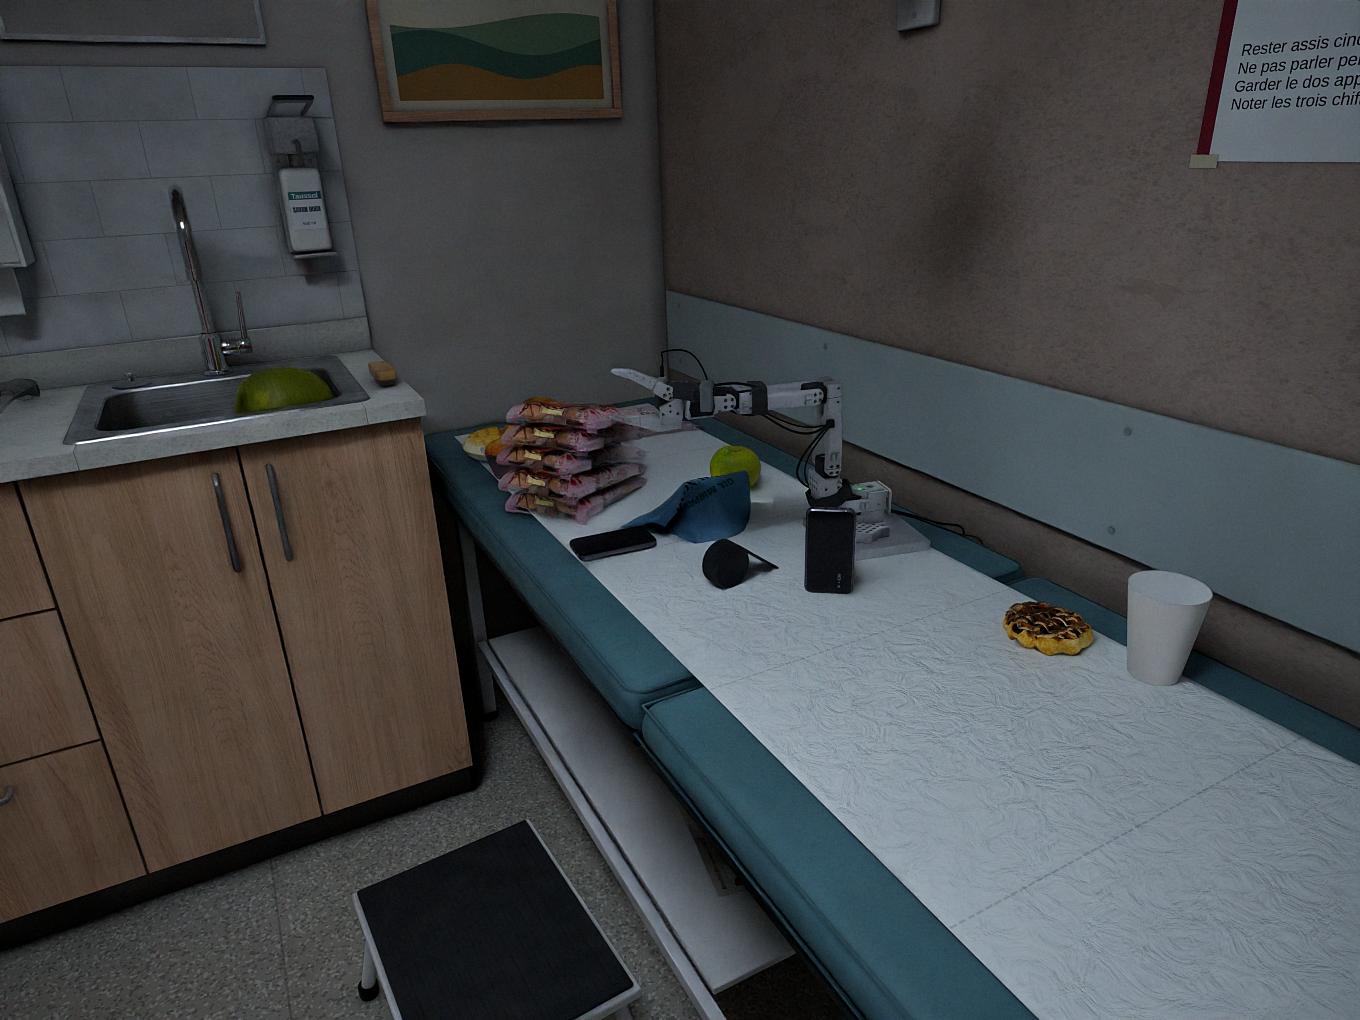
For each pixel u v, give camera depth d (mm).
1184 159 1014
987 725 948
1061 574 1297
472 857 1429
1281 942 684
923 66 1333
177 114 1651
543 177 2014
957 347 1388
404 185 1881
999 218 1265
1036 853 777
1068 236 1170
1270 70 916
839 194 1565
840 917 725
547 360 2159
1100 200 1119
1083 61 1100
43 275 1633
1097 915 713
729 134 1837
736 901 1318
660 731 978
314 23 1713
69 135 1587
